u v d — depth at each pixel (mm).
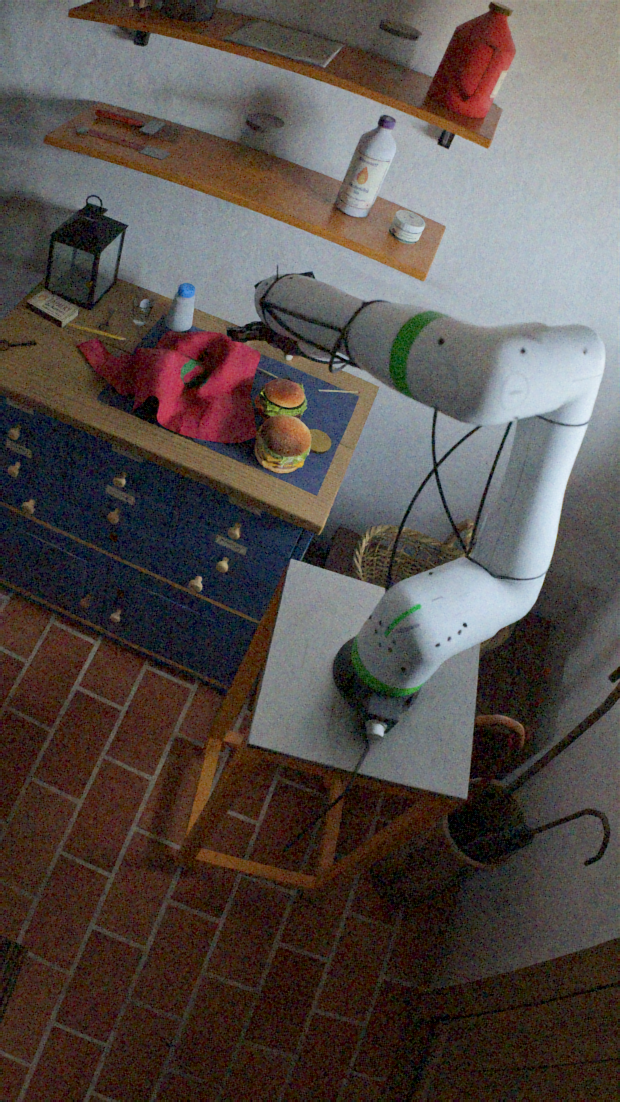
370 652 1253
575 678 2055
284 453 1582
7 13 1334
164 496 1698
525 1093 1141
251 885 1982
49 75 1457
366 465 2083
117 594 2036
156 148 1405
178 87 1432
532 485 1161
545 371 970
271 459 1597
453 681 1426
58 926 1765
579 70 1175
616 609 1981
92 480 1732
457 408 963
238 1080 1648
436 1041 1572
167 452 1585
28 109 1537
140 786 2054
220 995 1781
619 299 1514
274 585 1809
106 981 1718
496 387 932
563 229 1444
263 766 2190
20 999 1616
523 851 1860
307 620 1413
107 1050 1606
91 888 1852
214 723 2013
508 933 1698
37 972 1675
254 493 1589
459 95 1152
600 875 1450
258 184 1413
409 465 2038
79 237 1622
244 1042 1719
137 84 1444
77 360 1659
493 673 2060
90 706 2139
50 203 1734
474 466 1975
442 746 1345
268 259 1711
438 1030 1598
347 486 2158
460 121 1162
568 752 1890
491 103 1184
